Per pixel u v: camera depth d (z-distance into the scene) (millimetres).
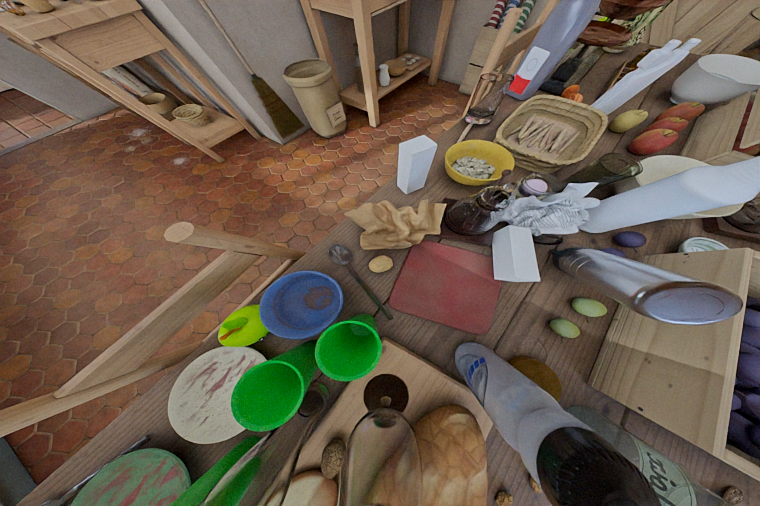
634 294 181
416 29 1581
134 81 1298
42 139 1513
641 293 176
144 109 961
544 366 263
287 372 245
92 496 213
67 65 901
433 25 1503
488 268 327
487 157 403
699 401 184
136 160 1417
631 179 331
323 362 195
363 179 1342
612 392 238
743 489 224
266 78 1105
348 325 282
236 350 270
